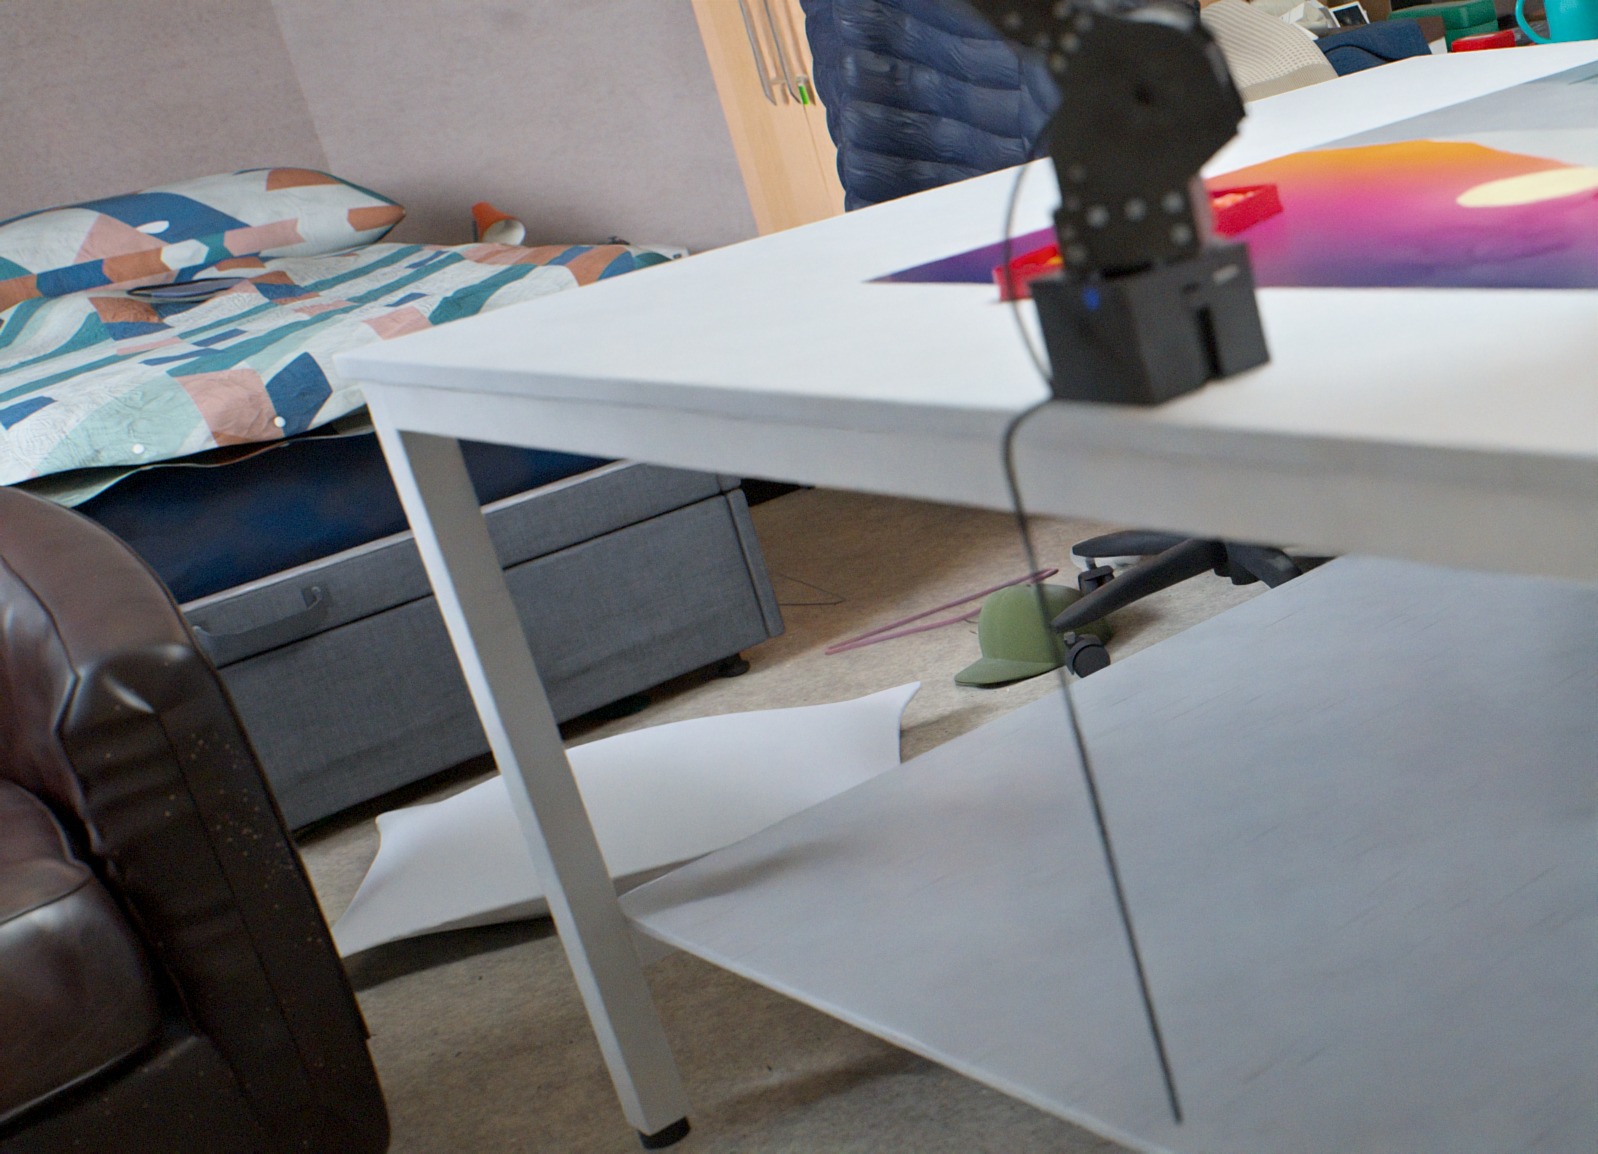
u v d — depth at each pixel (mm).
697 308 1733
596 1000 2034
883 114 2761
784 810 2641
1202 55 1076
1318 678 2298
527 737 1949
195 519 2857
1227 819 1996
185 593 2874
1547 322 1147
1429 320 1203
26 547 2128
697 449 1473
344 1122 2067
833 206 4059
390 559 3025
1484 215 1493
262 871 1984
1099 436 1133
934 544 3977
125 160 4430
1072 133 1085
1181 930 1801
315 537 2967
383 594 3024
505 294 3110
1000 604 3210
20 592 2069
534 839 1985
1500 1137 1436
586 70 4626
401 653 3049
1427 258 1377
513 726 1939
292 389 2859
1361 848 1888
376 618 3025
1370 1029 1596
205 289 3578
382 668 3034
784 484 4541
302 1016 2024
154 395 2792
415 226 4736
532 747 1954
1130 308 1097
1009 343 1357
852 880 2014
